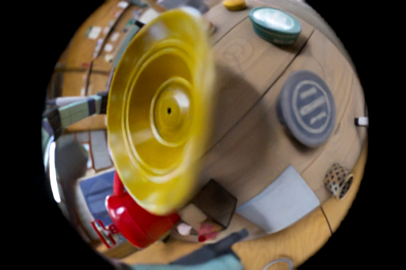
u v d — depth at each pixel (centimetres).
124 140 20.4
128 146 19.8
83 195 21.3
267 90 13.0
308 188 8.9
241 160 15.9
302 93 6.9
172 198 5.5
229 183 17.2
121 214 13.1
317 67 6.6
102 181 45.4
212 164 18.6
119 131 20.2
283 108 8.3
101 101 29.1
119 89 18.1
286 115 8.2
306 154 10.1
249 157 15.2
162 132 24.0
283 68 10.7
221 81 16.3
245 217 15.2
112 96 17.4
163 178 13.1
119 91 18.3
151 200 9.8
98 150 195.0
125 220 12.4
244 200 15.8
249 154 15.2
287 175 11.5
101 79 138.2
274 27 6.6
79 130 142.8
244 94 14.7
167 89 22.2
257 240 13.0
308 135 7.0
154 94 23.2
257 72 13.1
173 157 16.7
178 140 20.7
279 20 5.4
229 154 16.8
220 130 17.3
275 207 12.1
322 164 8.0
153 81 20.6
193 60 9.1
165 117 22.0
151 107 24.5
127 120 21.1
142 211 18.1
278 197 11.9
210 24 13.2
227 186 17.4
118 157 17.5
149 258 14.4
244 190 15.8
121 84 17.7
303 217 8.2
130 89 19.4
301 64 8.6
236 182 16.5
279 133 12.6
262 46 11.6
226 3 9.3
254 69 13.3
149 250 23.5
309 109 6.7
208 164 19.0
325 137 5.5
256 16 7.2
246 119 15.0
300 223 7.8
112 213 11.5
